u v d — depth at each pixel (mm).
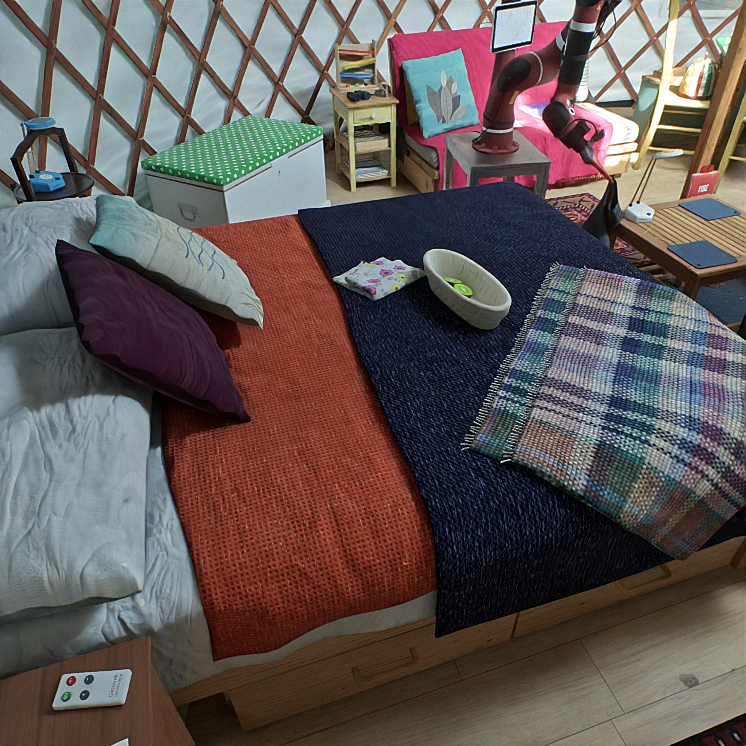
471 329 1525
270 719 1349
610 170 3851
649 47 4928
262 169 2945
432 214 2075
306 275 1786
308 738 1359
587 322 1520
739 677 1447
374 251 1867
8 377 1102
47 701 834
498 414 1264
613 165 3835
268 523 1073
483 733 1361
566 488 1136
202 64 3321
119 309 1098
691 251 2198
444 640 1385
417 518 1098
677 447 1204
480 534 1101
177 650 1052
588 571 1270
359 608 1091
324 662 1266
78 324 1054
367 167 3944
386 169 3910
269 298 1672
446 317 1570
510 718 1384
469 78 3803
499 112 2496
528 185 3643
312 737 1360
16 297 1400
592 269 1724
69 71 2533
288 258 1879
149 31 3008
